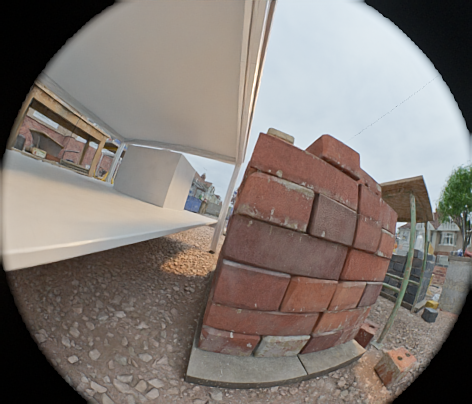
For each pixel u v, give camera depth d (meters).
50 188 0.076
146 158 0.558
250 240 0.180
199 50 0.203
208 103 0.459
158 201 0.552
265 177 0.181
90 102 0.334
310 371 0.121
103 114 0.507
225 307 0.174
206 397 0.074
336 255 0.189
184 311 0.301
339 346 0.180
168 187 0.556
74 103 0.243
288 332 0.180
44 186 0.062
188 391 0.077
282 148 0.187
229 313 0.174
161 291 0.343
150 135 0.851
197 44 0.179
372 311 0.388
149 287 0.336
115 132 0.795
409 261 0.200
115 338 0.113
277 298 0.175
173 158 0.563
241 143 0.684
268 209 0.178
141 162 0.556
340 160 0.192
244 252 0.178
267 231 0.182
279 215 0.179
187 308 0.315
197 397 0.070
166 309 0.277
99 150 1.033
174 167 0.561
